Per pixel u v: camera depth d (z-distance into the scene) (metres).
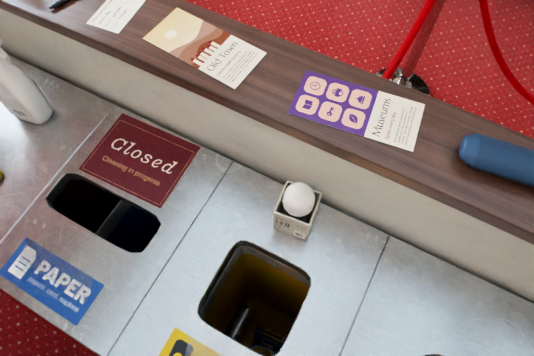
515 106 2.114
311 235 0.816
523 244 0.645
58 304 0.753
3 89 0.830
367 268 0.786
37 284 0.770
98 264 0.789
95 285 0.770
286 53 0.742
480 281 0.775
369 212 0.811
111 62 0.828
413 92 0.702
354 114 0.680
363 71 0.723
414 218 0.746
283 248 0.804
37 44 0.933
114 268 0.785
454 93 2.149
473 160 0.609
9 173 0.878
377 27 2.365
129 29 0.769
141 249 1.406
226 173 0.879
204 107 0.791
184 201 0.849
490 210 0.603
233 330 1.463
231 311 1.409
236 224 0.826
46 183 0.867
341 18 2.397
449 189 0.619
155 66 0.729
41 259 0.792
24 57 1.038
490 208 0.604
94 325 0.738
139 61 0.739
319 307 0.753
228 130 0.820
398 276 0.779
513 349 0.718
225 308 1.289
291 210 0.727
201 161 0.892
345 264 0.790
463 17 2.411
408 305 0.755
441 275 0.780
